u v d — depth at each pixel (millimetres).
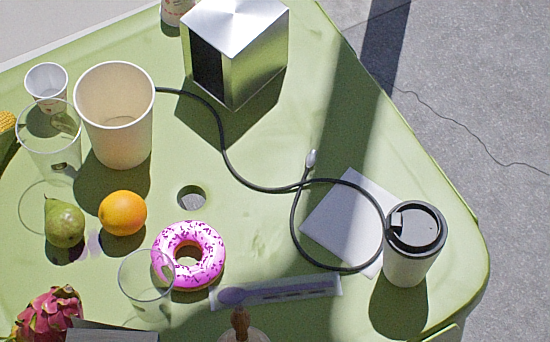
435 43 2655
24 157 1671
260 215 1625
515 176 2475
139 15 1805
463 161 2493
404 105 2567
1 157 1639
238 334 1434
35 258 1588
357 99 1727
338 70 1755
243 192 1643
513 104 2570
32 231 1609
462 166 2487
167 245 1562
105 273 1577
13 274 1575
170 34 1786
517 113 2558
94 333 1343
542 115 2555
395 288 1568
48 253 1592
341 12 2699
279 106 1719
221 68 1749
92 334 1343
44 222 1617
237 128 1699
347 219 1621
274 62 1711
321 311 1550
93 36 1783
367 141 1688
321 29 1793
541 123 2545
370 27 2678
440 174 1661
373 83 1742
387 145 1685
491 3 2716
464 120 2547
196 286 1540
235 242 1603
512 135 2528
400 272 1512
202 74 1743
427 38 2662
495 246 2389
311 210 1629
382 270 1582
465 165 2488
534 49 2648
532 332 2292
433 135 2527
